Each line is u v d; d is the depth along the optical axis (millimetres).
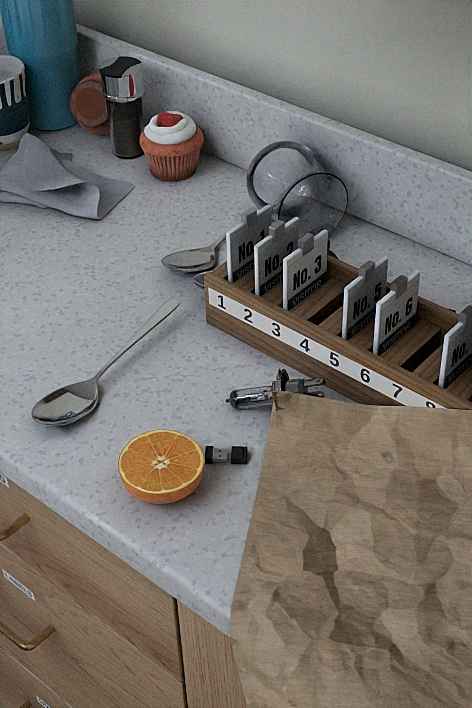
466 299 1098
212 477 920
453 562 844
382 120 1173
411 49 1100
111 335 1067
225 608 818
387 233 1190
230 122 1271
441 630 797
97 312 1095
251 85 1278
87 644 1132
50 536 1043
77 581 1057
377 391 957
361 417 952
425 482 908
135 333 1069
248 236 1025
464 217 1111
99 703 1205
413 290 952
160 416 978
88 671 1174
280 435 946
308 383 954
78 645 1152
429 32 1075
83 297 1115
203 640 933
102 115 1322
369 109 1177
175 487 870
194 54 1315
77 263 1161
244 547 861
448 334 882
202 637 931
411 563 844
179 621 946
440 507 887
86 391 1000
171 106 1327
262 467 925
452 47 1066
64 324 1082
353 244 1176
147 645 1023
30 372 1028
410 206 1153
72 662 1194
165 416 978
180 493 872
